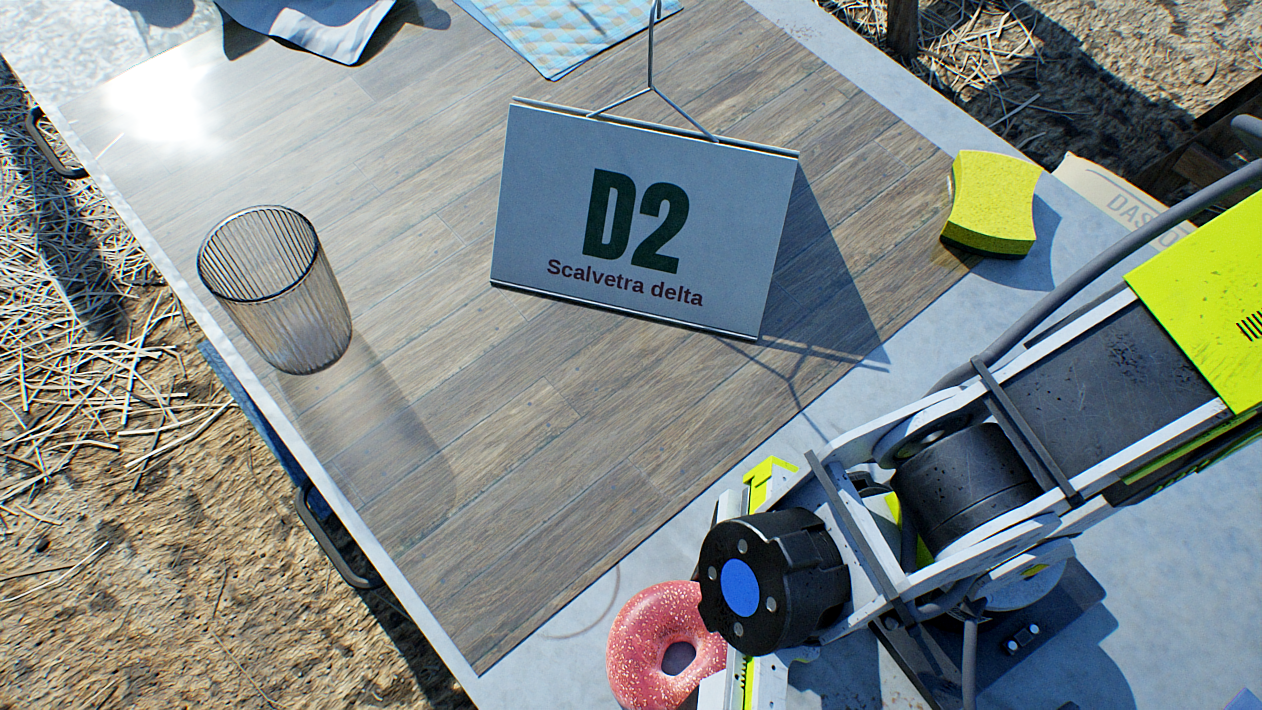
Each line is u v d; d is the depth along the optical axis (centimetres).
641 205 71.0
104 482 155.1
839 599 41.7
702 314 72.9
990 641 60.4
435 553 64.8
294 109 85.2
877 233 78.1
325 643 142.0
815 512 43.6
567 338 73.3
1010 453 40.7
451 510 66.4
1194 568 64.3
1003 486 39.5
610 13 90.9
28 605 145.2
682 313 73.2
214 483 154.9
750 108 85.1
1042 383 39.8
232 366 72.3
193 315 74.6
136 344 168.0
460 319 74.2
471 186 80.7
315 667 140.3
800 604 40.3
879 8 210.1
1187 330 36.9
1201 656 61.4
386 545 65.1
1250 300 35.9
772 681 50.2
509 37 89.3
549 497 66.8
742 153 68.2
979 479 39.7
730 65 87.7
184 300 75.3
